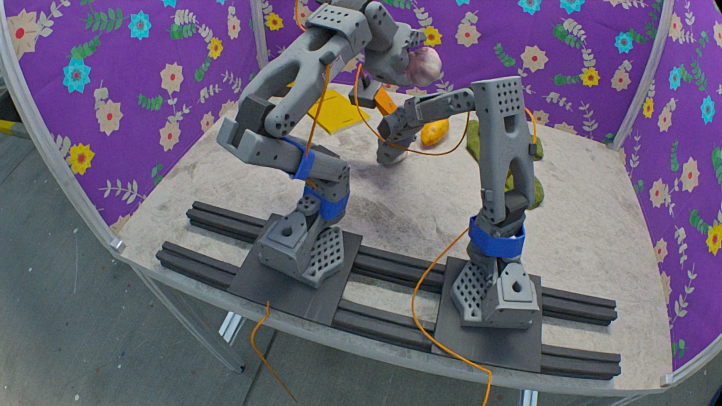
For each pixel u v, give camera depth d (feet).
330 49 0.866
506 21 1.895
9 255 4.223
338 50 0.867
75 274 4.097
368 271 1.450
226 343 2.850
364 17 0.867
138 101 1.583
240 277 1.341
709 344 0.716
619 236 1.573
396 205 1.767
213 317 3.796
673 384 0.882
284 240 1.179
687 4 0.937
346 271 1.362
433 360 1.206
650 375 0.989
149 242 1.603
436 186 1.862
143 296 3.940
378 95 1.603
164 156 1.905
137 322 3.677
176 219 1.712
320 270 1.300
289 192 1.840
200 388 3.183
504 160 0.972
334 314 1.235
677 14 1.118
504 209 1.018
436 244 1.591
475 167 1.974
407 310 1.361
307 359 3.474
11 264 4.096
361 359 3.470
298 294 1.291
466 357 1.095
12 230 4.635
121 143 1.542
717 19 0.570
